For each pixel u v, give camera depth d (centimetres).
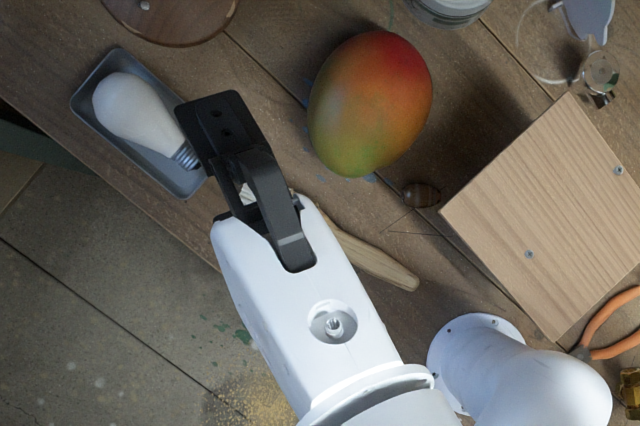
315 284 30.3
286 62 72.5
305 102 73.7
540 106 79.6
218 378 158.2
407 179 78.0
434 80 76.3
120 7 66.4
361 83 65.7
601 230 65.7
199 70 70.8
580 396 54.9
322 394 29.6
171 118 68.3
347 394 30.1
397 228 78.9
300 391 30.2
